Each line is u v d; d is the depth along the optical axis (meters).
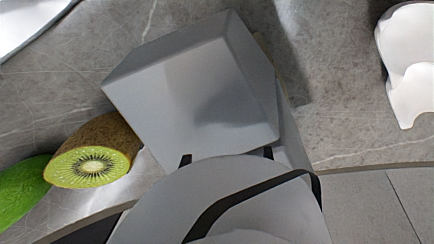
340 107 0.270
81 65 0.241
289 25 0.238
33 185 0.243
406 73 0.256
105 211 0.300
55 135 0.261
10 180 0.241
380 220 1.148
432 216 1.167
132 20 0.230
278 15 0.235
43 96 0.248
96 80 0.246
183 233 0.077
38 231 0.289
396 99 0.247
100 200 0.288
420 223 1.146
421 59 0.226
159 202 0.090
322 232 0.089
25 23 0.217
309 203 0.096
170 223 0.081
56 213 0.286
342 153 0.289
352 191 1.244
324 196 1.233
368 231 1.120
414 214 1.168
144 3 0.226
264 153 0.134
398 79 0.217
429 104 0.246
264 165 0.104
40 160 0.251
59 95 0.249
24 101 0.248
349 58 0.252
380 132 0.282
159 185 0.100
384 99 0.269
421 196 1.221
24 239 0.289
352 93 0.265
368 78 0.260
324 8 0.235
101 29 0.231
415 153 0.293
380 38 0.227
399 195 1.223
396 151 0.291
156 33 0.235
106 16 0.228
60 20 0.227
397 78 0.216
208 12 0.231
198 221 0.064
